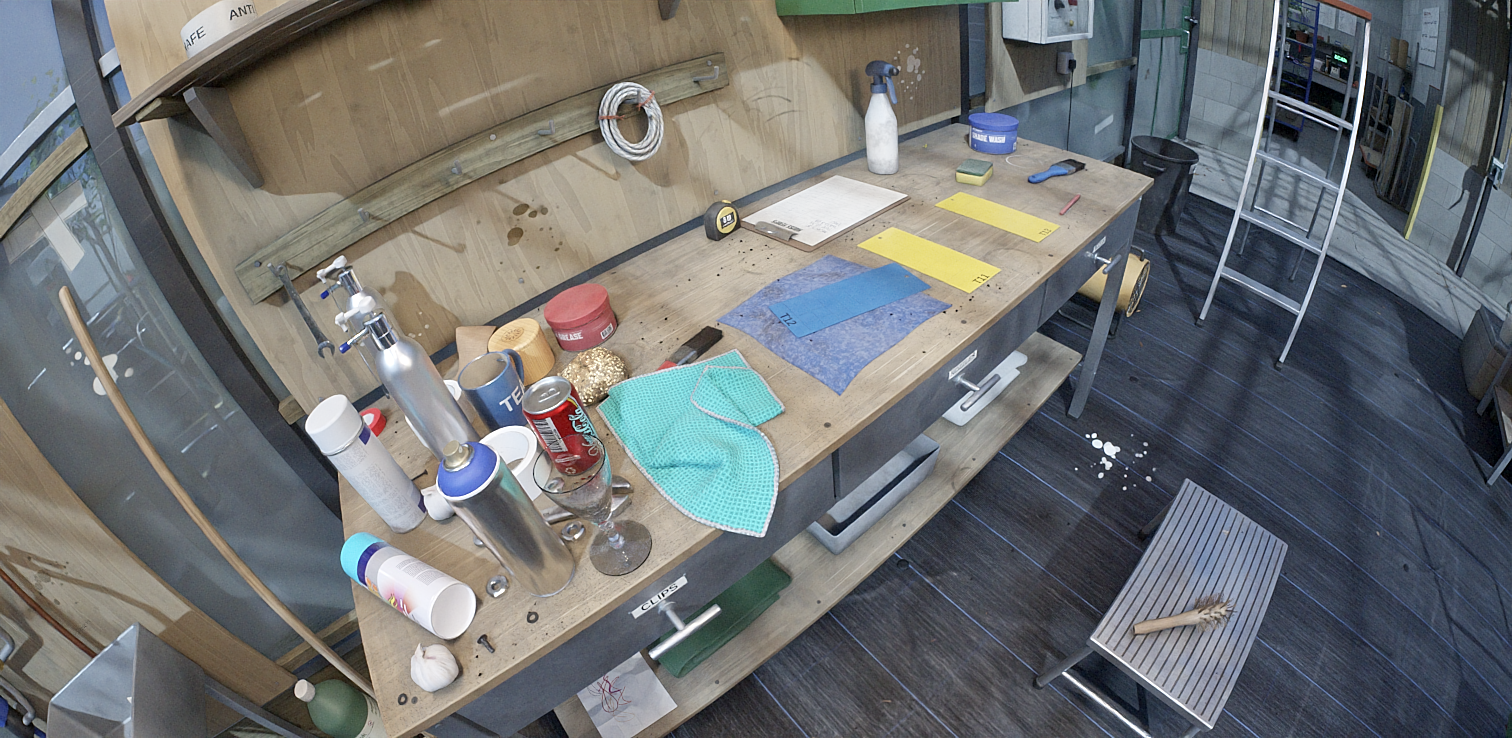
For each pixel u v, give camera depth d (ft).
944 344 2.401
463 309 2.950
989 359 2.859
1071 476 4.897
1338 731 2.163
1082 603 3.929
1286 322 5.876
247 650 2.686
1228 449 4.638
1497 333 2.985
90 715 1.443
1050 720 3.286
